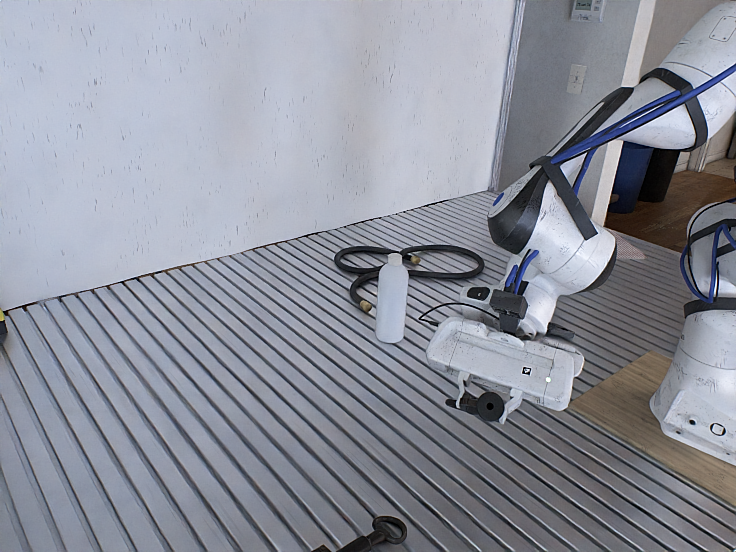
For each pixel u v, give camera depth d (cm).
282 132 165.5
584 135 76.4
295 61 160.0
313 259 170.1
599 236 78.6
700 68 73.2
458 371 84.9
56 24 122.3
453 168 217.3
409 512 88.7
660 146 78.1
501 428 106.6
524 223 76.8
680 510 91.5
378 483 93.5
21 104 123.8
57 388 111.5
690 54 74.2
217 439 101.8
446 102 203.0
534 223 76.8
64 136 130.8
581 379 121.8
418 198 210.8
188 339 128.3
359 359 124.3
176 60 140.2
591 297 154.6
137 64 135.4
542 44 258.6
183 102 144.8
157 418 105.1
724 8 74.1
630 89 76.4
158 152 145.8
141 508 88.8
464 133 213.6
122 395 110.4
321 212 184.8
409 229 192.5
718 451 101.2
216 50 145.0
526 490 94.4
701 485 96.1
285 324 136.7
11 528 83.4
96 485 92.4
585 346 132.8
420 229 193.0
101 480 91.8
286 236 179.4
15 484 90.4
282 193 173.0
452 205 215.9
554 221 77.2
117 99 135.4
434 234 189.5
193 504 88.3
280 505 88.8
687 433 104.9
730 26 72.7
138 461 95.6
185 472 94.8
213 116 150.6
